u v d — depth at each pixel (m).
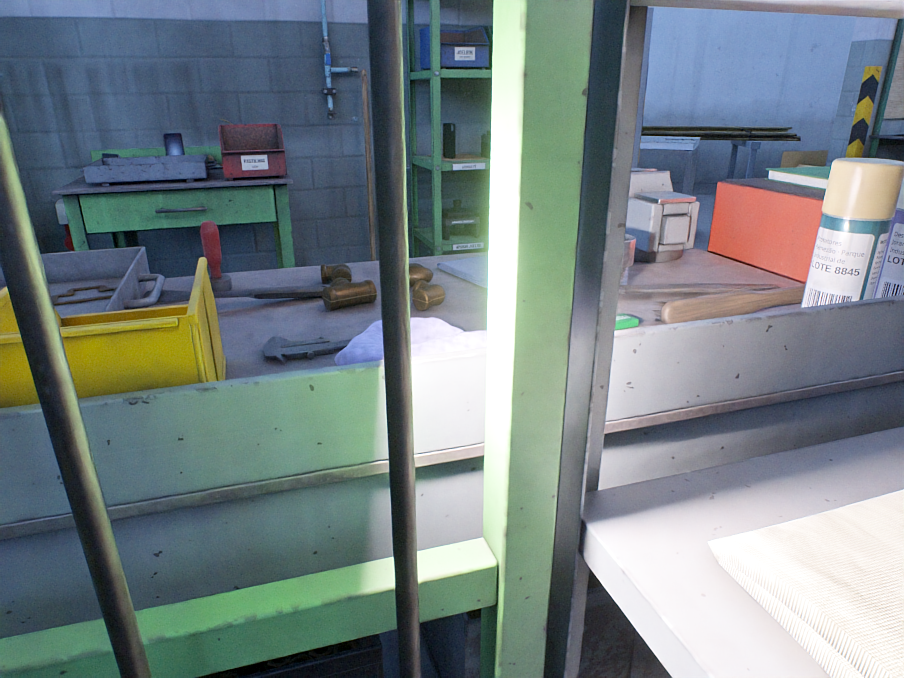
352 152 3.006
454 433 0.491
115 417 0.406
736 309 0.768
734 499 0.464
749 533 0.397
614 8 0.327
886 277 0.679
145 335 0.416
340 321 0.776
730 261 1.041
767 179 1.090
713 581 0.386
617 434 0.562
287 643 0.403
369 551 0.527
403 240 0.261
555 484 0.415
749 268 0.999
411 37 2.884
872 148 3.895
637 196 1.029
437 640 1.003
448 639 0.926
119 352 0.415
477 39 2.743
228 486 0.450
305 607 0.397
